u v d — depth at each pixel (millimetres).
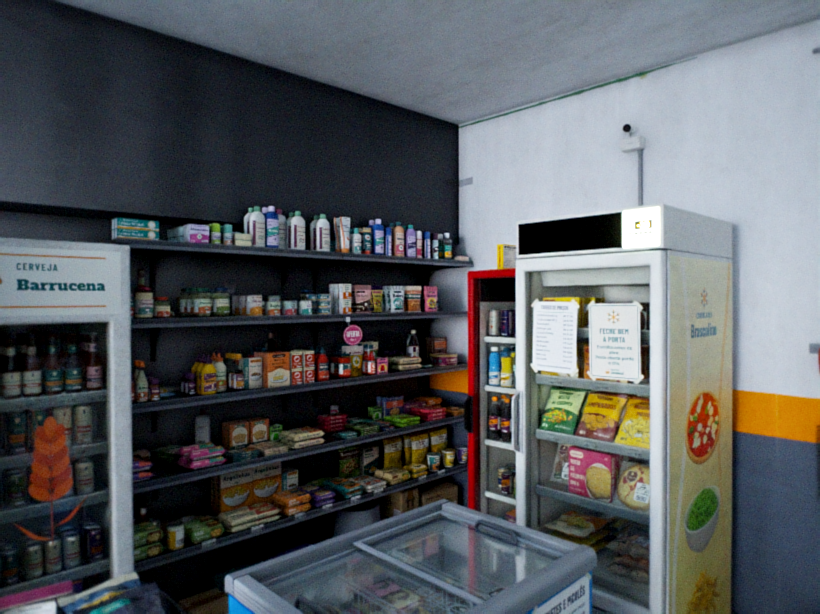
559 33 2660
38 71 2291
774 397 2663
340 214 3338
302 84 3155
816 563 2547
